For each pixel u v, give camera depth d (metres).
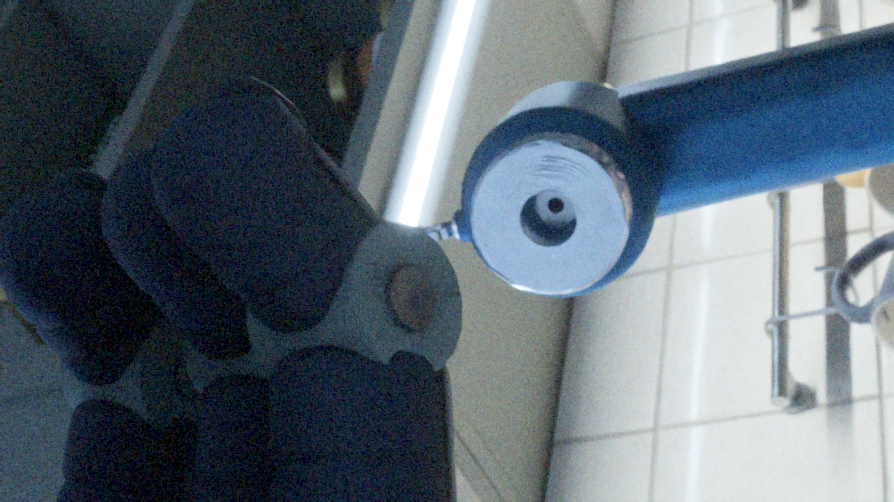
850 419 0.937
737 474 0.944
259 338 0.109
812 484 0.914
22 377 0.821
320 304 0.103
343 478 0.101
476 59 1.052
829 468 0.917
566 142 0.322
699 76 0.362
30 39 1.317
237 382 0.117
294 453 0.103
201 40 1.150
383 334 0.104
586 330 1.098
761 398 0.980
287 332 0.106
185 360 0.122
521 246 0.329
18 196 1.261
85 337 0.121
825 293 1.022
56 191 0.120
